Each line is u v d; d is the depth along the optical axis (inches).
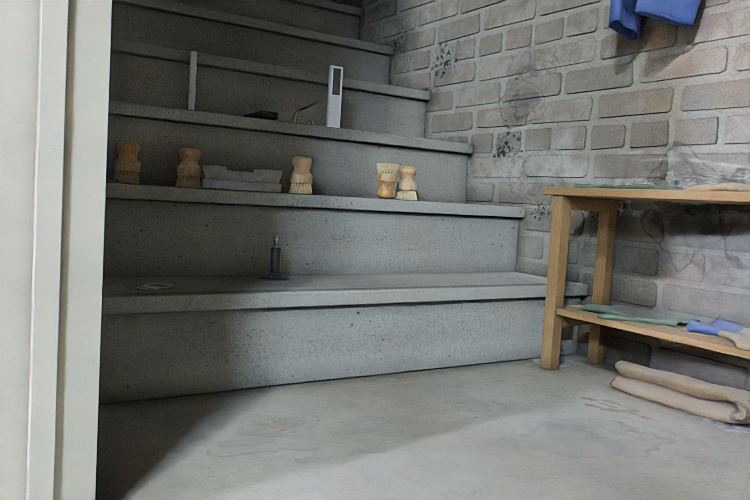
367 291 54.39
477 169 82.86
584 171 69.15
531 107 75.50
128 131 62.43
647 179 63.18
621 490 36.08
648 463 40.23
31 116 26.55
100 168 28.06
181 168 61.80
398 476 36.18
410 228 68.66
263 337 50.72
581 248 69.52
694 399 51.46
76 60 27.23
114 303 44.04
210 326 48.45
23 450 27.42
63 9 26.40
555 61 72.70
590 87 68.68
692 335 51.74
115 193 52.51
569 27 71.07
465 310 61.03
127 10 79.30
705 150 58.46
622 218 65.27
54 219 26.87
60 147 26.76
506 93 78.82
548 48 73.56
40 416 27.21
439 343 59.76
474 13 83.99
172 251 56.04
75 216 27.71
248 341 50.10
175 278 54.46
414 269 69.37
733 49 56.53
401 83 96.79
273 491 33.47
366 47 95.84
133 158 59.34
